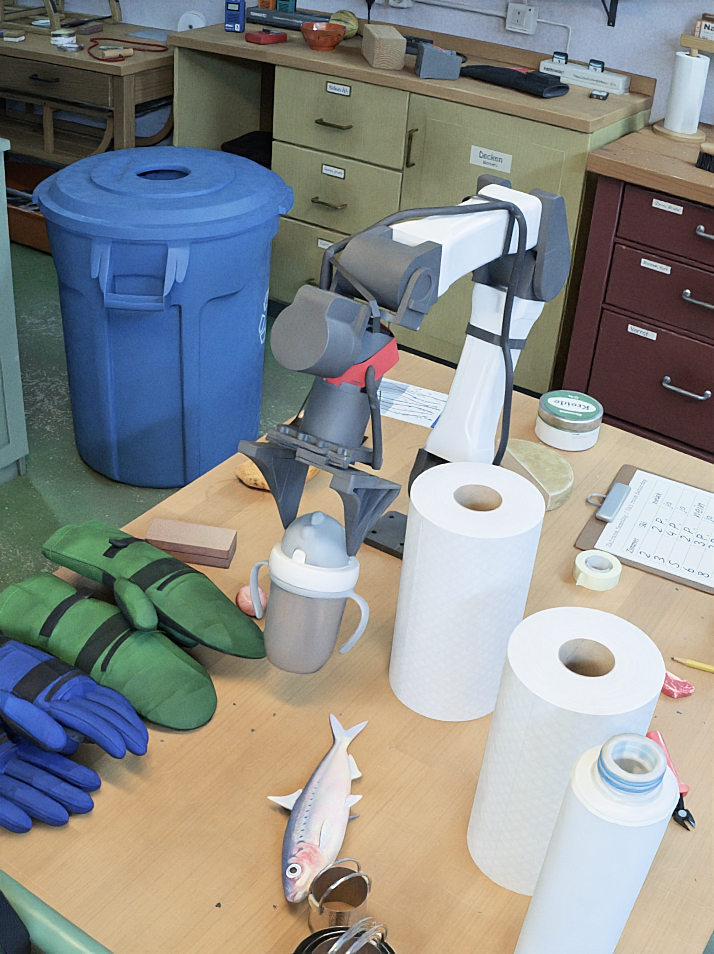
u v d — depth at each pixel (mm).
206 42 3149
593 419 1514
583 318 2753
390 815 980
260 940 859
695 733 1085
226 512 1362
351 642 1034
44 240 3907
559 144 2694
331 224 3215
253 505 1378
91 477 2761
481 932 877
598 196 2579
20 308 3572
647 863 710
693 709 1114
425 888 913
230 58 3484
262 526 1343
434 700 1074
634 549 1342
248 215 2384
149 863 916
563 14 2975
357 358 924
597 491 1454
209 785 997
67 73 3383
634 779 672
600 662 855
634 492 1450
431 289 952
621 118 2774
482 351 1162
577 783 698
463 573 982
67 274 2447
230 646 1080
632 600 1263
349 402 952
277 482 1007
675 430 2745
